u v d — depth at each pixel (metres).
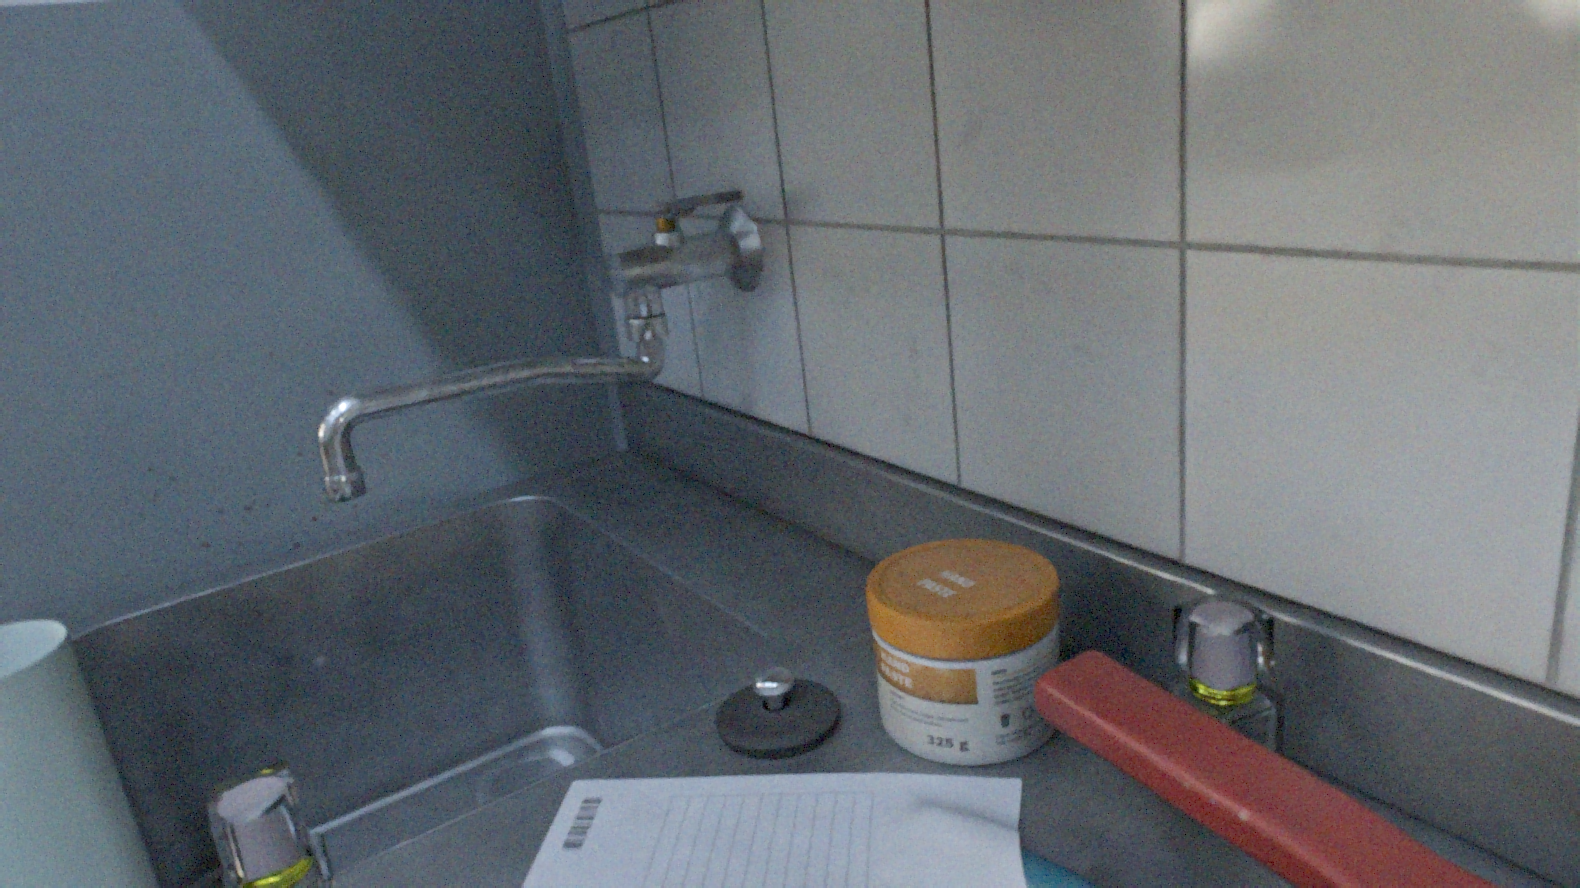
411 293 0.922
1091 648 0.548
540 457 1.020
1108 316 0.494
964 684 0.470
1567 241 0.334
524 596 0.923
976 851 0.407
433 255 0.926
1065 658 0.563
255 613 0.806
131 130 0.787
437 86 0.901
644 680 0.805
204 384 0.846
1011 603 0.472
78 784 0.333
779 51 0.651
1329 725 0.442
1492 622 0.385
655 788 0.495
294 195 0.856
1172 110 0.438
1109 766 0.474
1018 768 0.480
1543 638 0.371
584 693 0.931
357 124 0.872
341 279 0.888
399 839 0.833
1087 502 0.537
